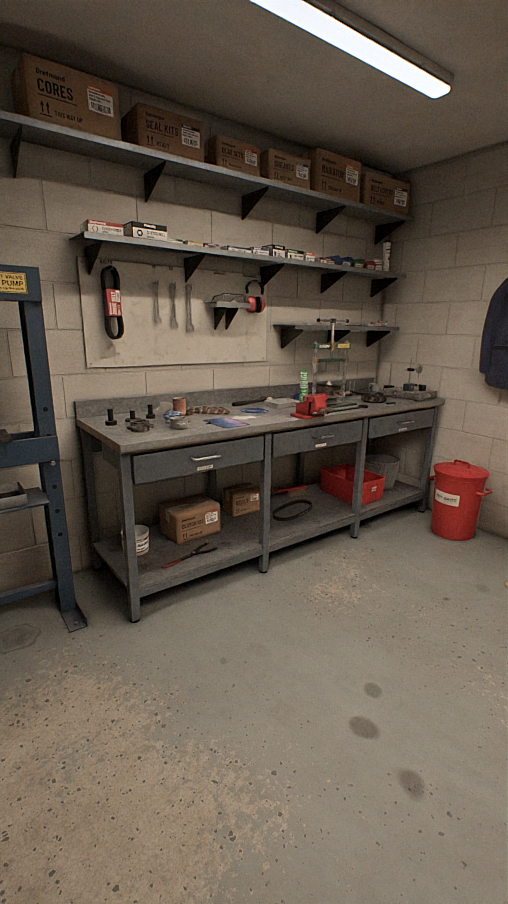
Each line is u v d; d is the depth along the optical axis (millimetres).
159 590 2191
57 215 2120
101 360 2382
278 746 1529
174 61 1957
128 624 2136
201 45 1842
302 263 2722
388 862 1202
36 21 1713
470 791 1391
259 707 1684
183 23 1709
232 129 2533
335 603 2328
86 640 2024
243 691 1756
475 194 2908
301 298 3109
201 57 1924
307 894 1131
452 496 2965
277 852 1220
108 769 1439
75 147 2030
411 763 1477
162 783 1398
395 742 1551
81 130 1880
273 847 1232
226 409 2683
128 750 1505
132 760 1471
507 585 2509
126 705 1682
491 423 3049
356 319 3473
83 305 2267
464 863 1203
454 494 2955
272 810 1326
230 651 1971
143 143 2039
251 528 2762
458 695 1755
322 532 2829
